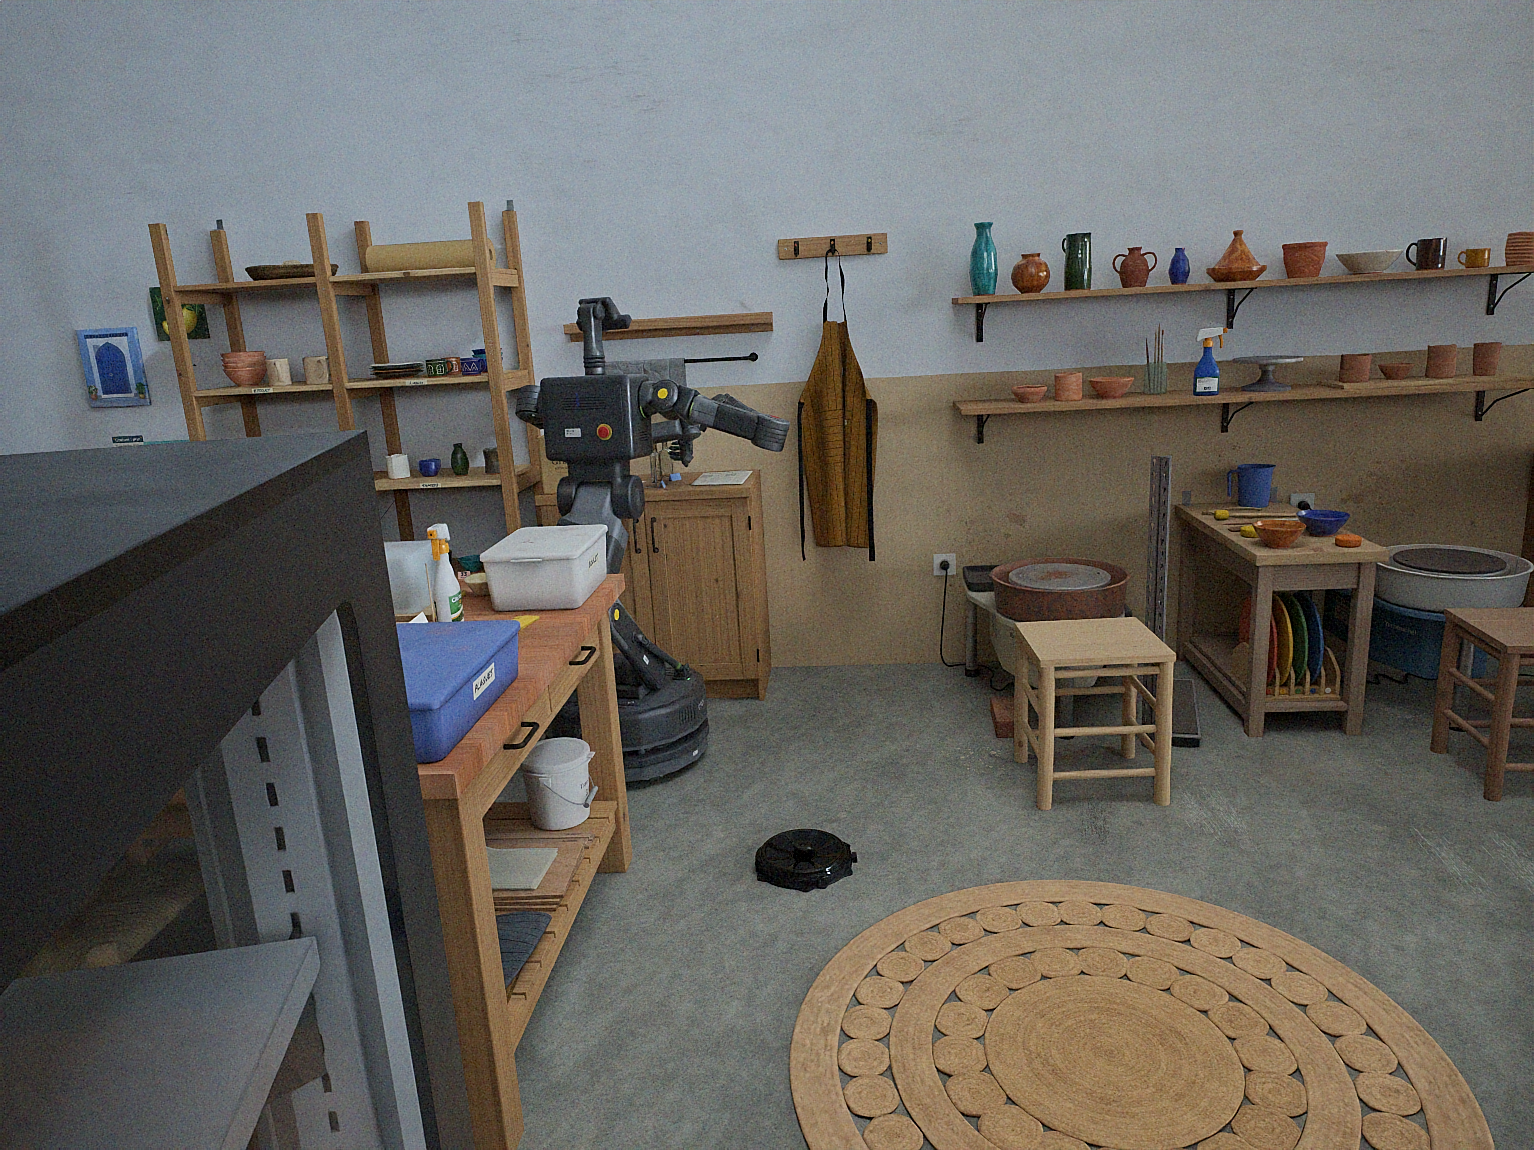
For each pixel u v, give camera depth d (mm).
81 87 3766
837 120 3601
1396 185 3519
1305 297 3629
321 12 3640
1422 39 3405
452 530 4079
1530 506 3678
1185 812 2801
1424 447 3724
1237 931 2261
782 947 2311
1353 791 2863
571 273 3798
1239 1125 1741
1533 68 3401
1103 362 3734
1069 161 3577
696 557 3640
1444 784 2873
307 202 3807
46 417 4089
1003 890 2470
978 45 3509
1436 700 3036
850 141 3614
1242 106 3494
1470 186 3502
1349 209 3548
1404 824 2677
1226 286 3414
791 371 3826
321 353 3942
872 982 2161
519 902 2136
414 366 3687
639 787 3135
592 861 2392
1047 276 3517
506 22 3603
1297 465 3773
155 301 3923
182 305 3919
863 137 3608
